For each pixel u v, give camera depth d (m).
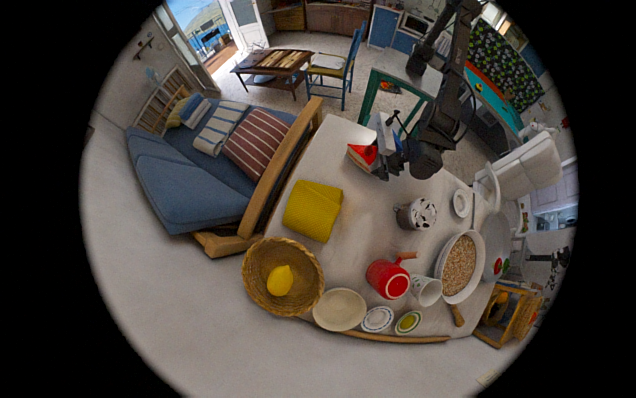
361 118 0.902
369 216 0.412
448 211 0.413
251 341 0.181
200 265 0.321
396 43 1.479
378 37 1.514
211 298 0.234
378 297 0.360
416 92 0.525
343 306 0.350
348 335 0.328
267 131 0.770
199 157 0.875
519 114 0.808
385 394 0.092
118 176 0.195
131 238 0.139
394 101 1.478
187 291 0.194
